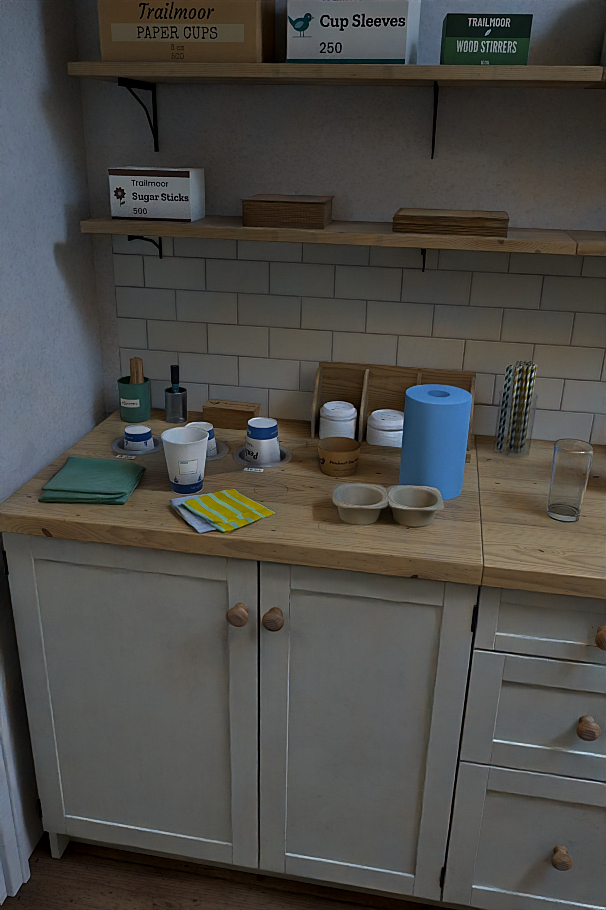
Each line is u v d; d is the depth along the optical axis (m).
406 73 1.379
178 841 1.663
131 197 1.596
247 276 1.786
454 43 1.393
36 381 1.629
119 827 1.680
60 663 1.546
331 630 1.402
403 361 1.794
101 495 1.444
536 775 1.431
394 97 1.601
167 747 1.577
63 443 1.774
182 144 1.711
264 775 1.550
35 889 1.713
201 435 1.513
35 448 1.650
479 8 1.516
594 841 1.470
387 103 1.607
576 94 1.540
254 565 1.374
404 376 1.774
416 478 1.486
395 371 1.774
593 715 1.369
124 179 1.585
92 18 1.649
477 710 1.401
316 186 1.693
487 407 1.798
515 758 1.425
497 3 1.508
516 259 1.667
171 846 1.672
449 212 1.560
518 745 1.414
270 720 1.496
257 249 1.759
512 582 1.275
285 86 1.630
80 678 1.551
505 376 1.673
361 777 1.515
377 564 1.308
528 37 1.378
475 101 1.577
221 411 1.818
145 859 1.789
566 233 1.578
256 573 1.379
